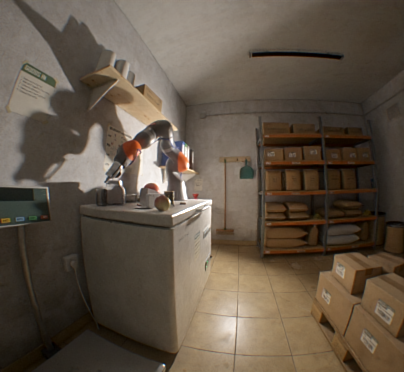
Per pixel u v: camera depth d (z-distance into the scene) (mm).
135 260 662
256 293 1190
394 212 1512
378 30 791
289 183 2015
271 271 1560
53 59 573
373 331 302
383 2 512
